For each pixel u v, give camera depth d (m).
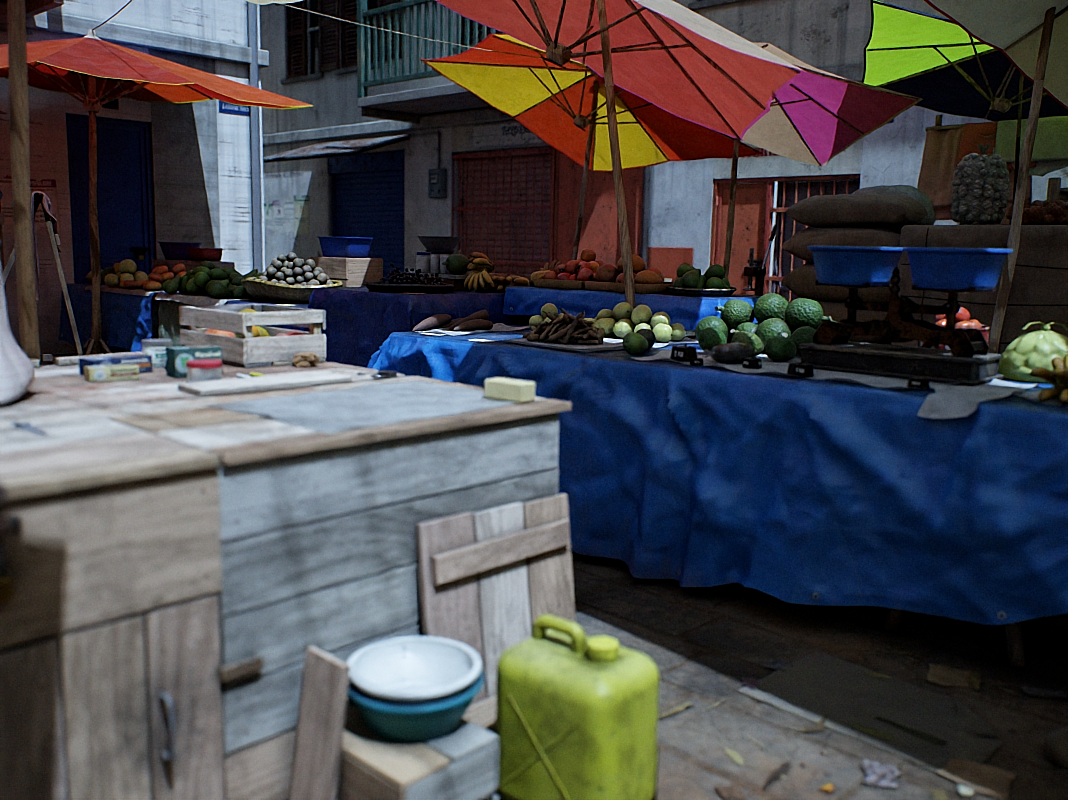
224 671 1.723
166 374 2.650
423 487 2.038
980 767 2.153
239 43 8.689
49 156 7.657
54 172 7.698
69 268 7.868
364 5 11.205
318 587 1.873
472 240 11.875
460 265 5.242
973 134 6.921
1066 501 2.426
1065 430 2.433
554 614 2.316
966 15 4.213
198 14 8.386
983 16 4.223
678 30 4.448
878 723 2.352
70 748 1.559
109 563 1.568
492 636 2.169
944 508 2.589
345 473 1.888
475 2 5.296
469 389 2.481
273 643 1.813
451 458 2.086
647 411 3.325
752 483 3.045
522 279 5.280
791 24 8.550
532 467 2.276
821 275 3.236
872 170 8.172
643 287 4.529
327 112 13.410
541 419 2.279
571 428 3.535
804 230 5.449
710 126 5.408
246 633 1.768
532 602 2.261
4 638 1.465
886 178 8.097
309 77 13.538
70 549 1.520
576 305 4.756
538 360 3.656
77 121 7.823
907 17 5.906
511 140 10.999
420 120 11.979
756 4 8.765
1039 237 4.553
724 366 3.279
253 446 1.748
